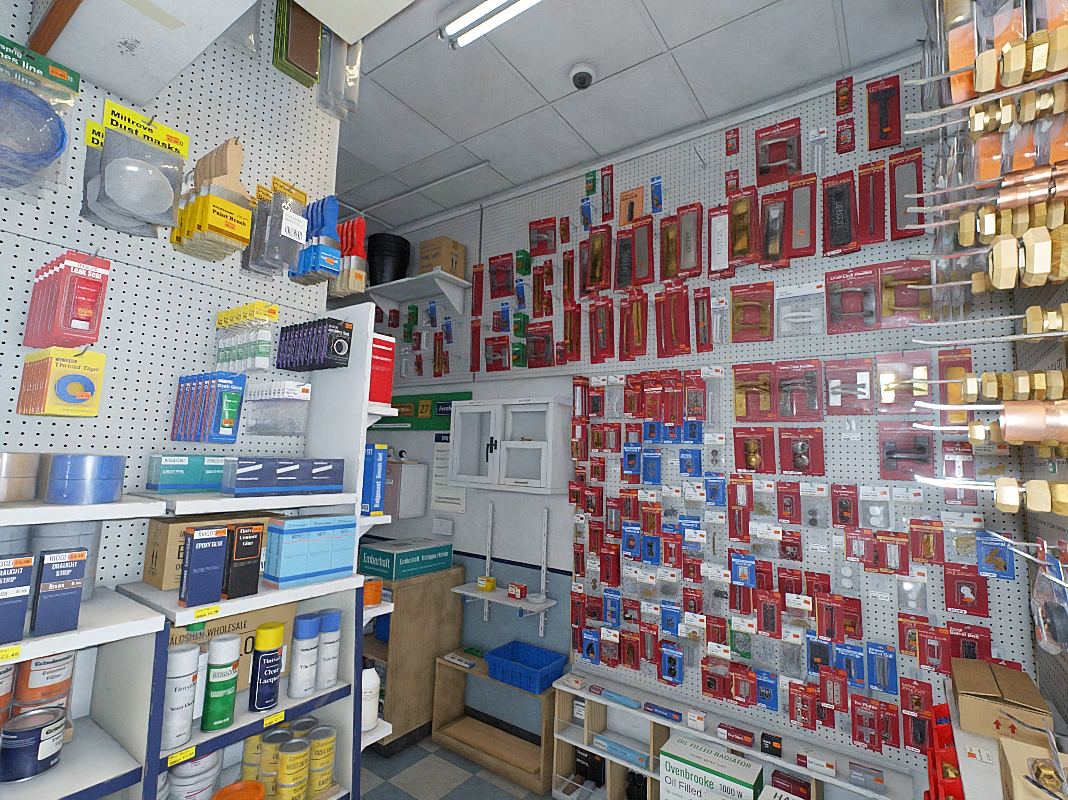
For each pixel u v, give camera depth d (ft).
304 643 4.581
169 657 3.793
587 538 8.914
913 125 6.819
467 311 11.151
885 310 6.470
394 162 10.063
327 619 4.777
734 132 7.926
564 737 8.057
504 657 9.259
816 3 6.348
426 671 9.589
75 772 3.465
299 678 4.547
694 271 7.653
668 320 7.772
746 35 6.836
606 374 9.035
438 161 9.974
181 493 4.472
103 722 4.008
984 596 5.889
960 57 2.180
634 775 7.938
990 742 4.234
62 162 4.167
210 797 4.550
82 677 4.170
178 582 4.290
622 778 7.907
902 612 6.351
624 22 6.692
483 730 9.450
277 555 4.398
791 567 7.077
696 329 7.878
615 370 8.941
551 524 9.440
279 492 4.534
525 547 9.717
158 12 3.598
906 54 7.011
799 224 6.871
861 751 6.447
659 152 8.896
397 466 10.851
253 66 5.415
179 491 4.482
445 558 10.126
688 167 8.560
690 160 8.553
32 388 3.596
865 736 6.154
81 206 4.250
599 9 6.514
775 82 7.647
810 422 7.131
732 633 7.337
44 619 3.175
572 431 8.742
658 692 7.945
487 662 9.505
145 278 4.582
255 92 5.421
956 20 2.269
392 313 11.968
